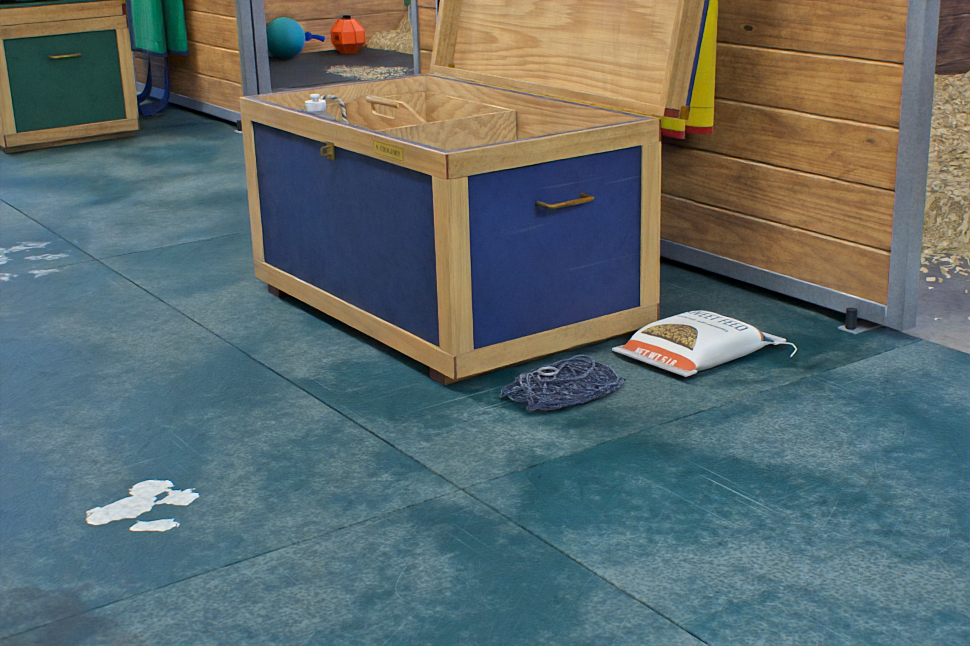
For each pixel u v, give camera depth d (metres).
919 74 2.691
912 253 2.817
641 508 2.177
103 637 1.855
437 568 2.010
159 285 3.450
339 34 7.580
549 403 2.553
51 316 3.232
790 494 2.209
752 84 3.084
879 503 2.168
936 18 2.673
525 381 2.629
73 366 2.895
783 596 1.904
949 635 1.796
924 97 2.713
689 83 2.827
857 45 2.810
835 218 2.960
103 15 5.228
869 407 2.547
